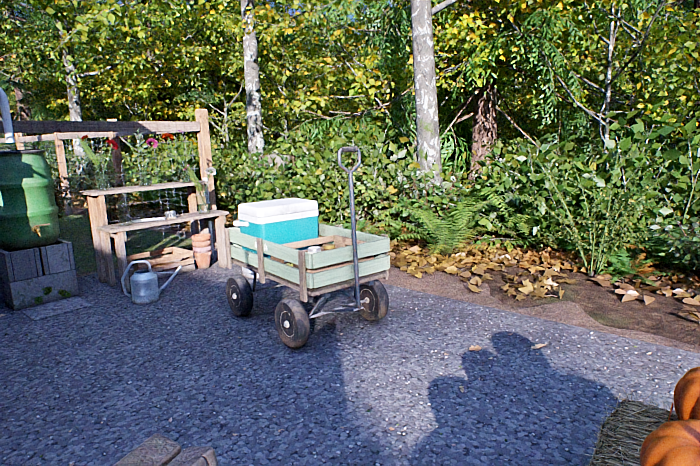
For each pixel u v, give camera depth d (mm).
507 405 1835
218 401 1927
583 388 1939
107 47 11427
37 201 3108
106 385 2083
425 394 1931
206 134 4493
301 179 6071
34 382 2130
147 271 3233
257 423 1769
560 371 2082
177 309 3008
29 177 3058
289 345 2381
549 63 6435
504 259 3861
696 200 3852
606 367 2104
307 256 2207
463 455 1557
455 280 3424
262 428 1737
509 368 2122
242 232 2831
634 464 975
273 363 2240
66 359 2350
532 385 1974
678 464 764
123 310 3020
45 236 3169
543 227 3693
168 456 289
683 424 846
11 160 3001
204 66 11861
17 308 3079
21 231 3072
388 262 2519
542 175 4042
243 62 9675
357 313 2843
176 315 2903
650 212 4137
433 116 5258
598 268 3400
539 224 4058
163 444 296
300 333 2293
